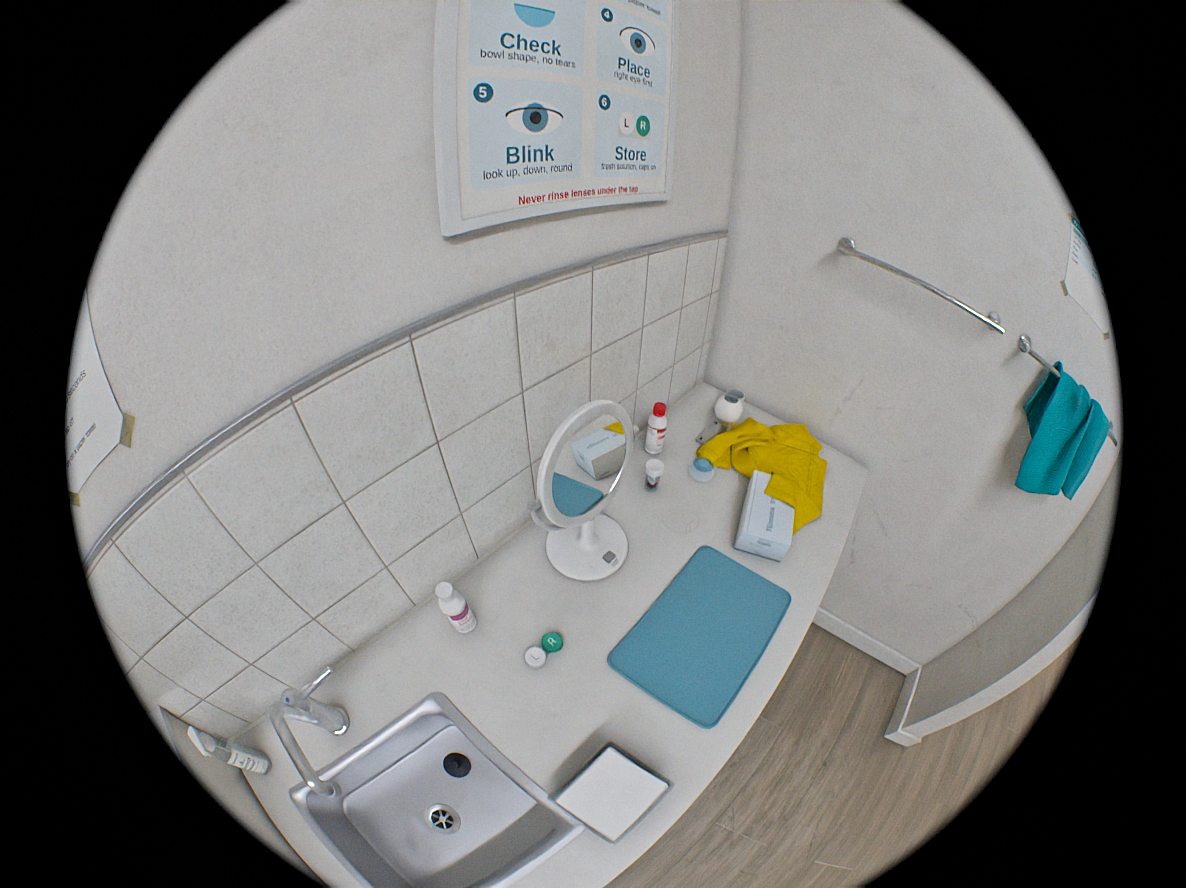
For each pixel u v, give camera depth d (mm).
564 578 665
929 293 588
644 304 723
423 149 296
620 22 323
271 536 334
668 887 529
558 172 423
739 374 1069
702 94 541
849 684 1041
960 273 507
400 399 421
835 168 597
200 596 255
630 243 620
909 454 786
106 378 119
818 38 402
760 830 665
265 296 249
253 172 178
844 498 799
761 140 671
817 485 830
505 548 708
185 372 204
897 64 322
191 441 228
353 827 307
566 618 606
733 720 458
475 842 354
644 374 847
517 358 542
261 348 267
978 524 670
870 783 689
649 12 334
